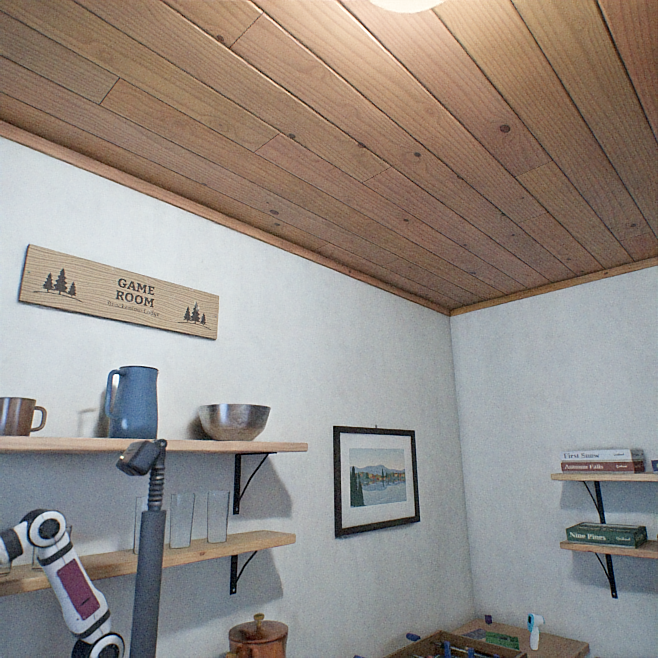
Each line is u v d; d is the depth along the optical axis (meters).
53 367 1.313
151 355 1.529
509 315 2.799
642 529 2.082
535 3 1.015
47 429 1.273
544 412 2.559
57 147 1.423
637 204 1.832
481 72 1.193
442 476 2.648
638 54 1.148
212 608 1.514
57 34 1.067
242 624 1.469
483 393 2.824
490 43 1.110
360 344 2.338
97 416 1.372
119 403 1.287
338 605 1.904
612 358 2.377
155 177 1.603
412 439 2.470
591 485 2.339
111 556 1.251
